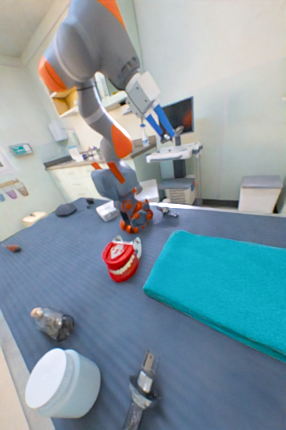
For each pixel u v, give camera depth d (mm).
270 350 184
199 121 1442
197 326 226
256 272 252
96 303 298
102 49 340
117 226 532
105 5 306
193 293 247
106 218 574
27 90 2313
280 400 156
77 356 174
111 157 942
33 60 2087
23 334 280
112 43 335
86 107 702
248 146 1350
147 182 1241
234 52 1078
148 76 386
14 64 2140
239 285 243
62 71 507
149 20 1220
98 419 174
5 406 765
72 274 383
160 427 159
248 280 246
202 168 1691
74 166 2066
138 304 276
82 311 291
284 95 1069
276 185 1142
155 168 1880
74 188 2504
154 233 446
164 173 2006
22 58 2173
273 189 1169
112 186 362
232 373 179
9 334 292
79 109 718
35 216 2325
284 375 168
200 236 364
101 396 189
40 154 2574
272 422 146
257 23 958
